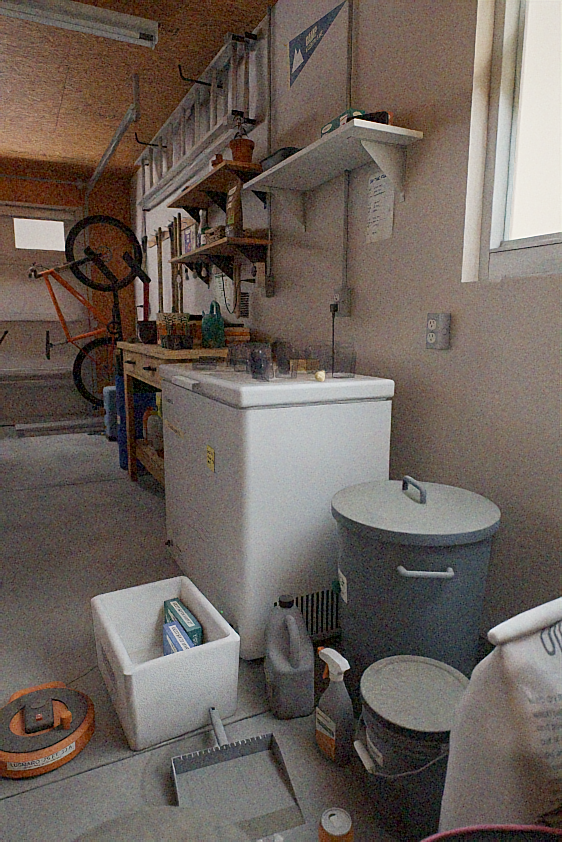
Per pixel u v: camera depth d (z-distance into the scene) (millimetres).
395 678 1173
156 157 4563
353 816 1157
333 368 2139
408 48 1710
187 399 1963
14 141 4392
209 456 1775
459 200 1565
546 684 744
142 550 2500
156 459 3103
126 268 5725
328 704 1283
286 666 1417
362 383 1657
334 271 2195
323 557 1694
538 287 1352
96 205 5504
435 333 1625
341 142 1722
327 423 1622
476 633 1366
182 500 2131
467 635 1328
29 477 3664
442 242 1639
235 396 1513
